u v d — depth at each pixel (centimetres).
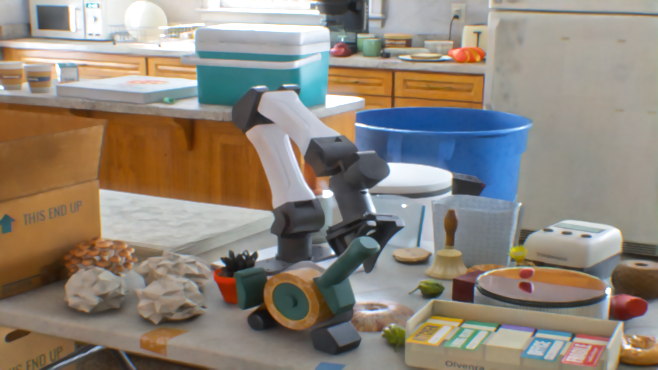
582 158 433.7
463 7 520.4
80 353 243.0
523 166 445.8
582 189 437.1
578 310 163.3
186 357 166.4
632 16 410.4
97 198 202.4
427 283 189.2
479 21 519.2
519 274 173.2
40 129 208.4
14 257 187.1
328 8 503.3
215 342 166.8
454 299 187.6
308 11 564.9
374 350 163.9
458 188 318.1
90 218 201.7
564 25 422.5
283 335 170.1
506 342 153.2
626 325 176.0
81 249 191.9
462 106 469.4
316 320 163.1
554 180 441.4
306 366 157.5
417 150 353.3
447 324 160.5
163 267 187.8
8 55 580.9
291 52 316.4
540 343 152.5
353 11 515.3
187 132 336.9
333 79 494.3
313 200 201.7
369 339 168.6
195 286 176.4
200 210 241.4
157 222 230.2
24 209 187.1
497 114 397.9
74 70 382.9
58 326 177.1
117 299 181.4
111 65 549.2
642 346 162.7
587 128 429.4
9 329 266.7
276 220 201.4
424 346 155.9
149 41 553.4
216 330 172.1
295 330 172.4
